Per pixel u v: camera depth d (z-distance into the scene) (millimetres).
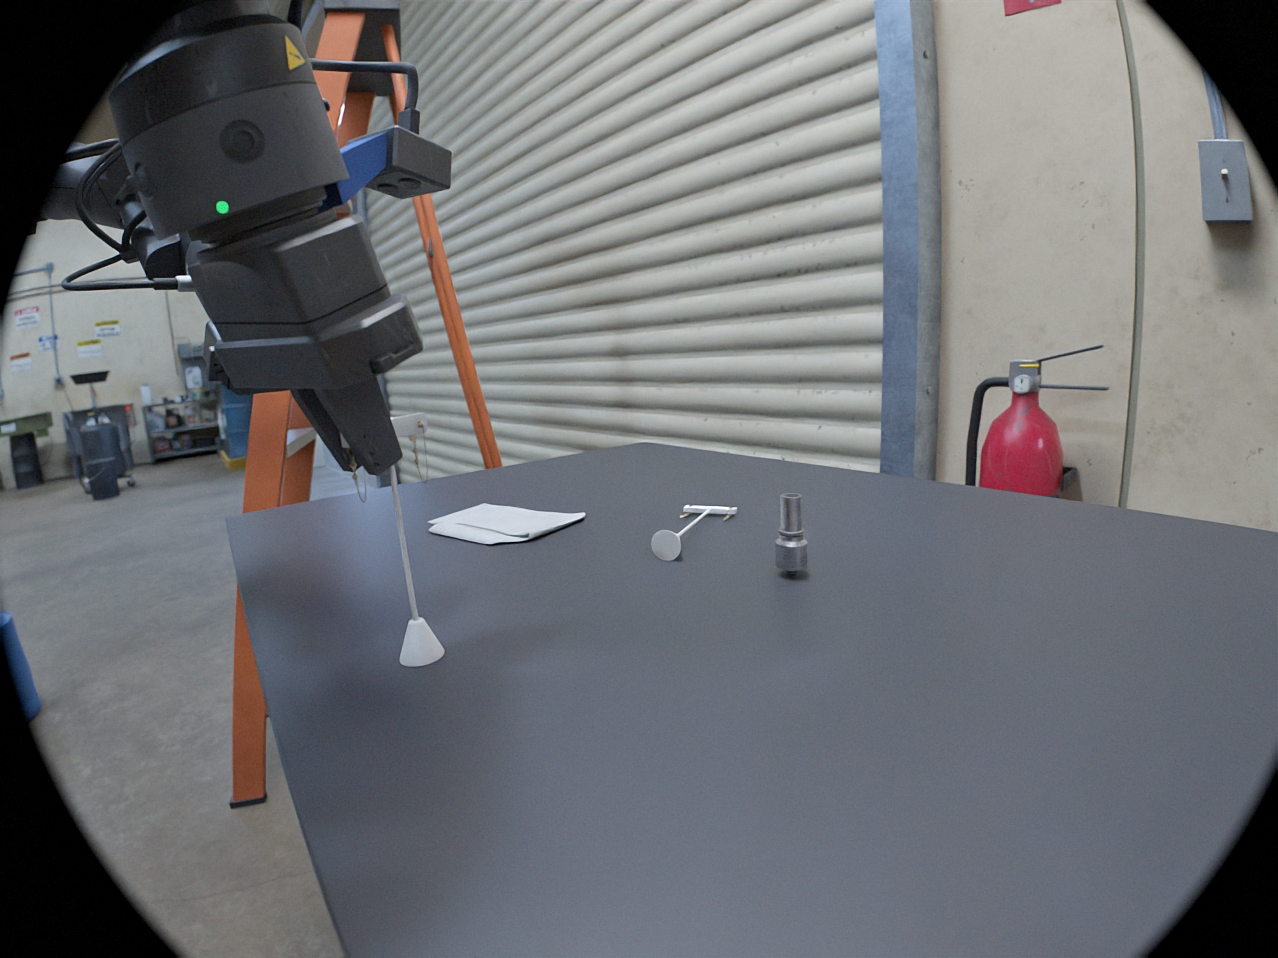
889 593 411
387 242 3013
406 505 746
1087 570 423
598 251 1714
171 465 7044
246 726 1254
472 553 546
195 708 1687
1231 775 199
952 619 366
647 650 351
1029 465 892
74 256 6529
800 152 1165
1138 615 346
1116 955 139
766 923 173
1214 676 270
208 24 179
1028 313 965
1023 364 910
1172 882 159
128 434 6989
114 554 3315
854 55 1034
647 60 1429
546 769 252
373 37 1195
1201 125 705
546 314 1983
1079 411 933
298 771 250
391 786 241
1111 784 212
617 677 323
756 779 239
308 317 235
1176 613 342
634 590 441
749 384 1387
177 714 1649
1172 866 166
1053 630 340
